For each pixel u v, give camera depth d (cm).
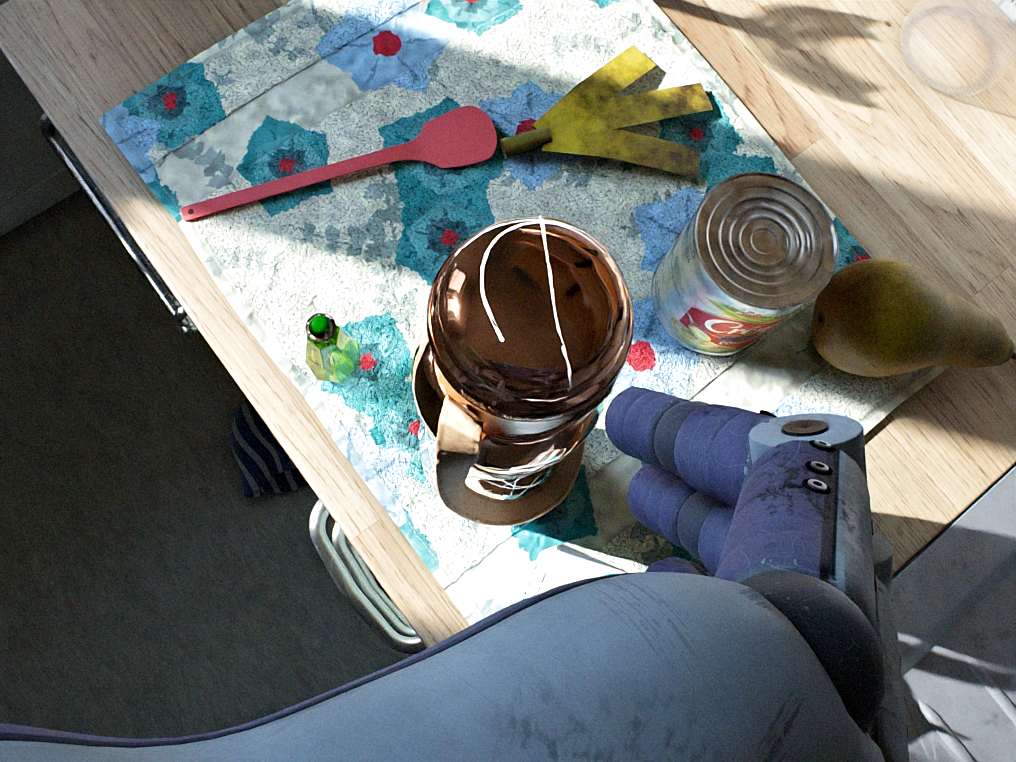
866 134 57.1
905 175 56.6
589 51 56.5
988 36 60.1
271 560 133.4
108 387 138.1
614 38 56.9
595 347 22.4
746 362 51.8
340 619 132.1
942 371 52.8
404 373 49.9
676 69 56.7
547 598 7.3
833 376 52.1
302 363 49.5
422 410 29.5
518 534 48.1
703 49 57.8
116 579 130.8
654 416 15.7
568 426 27.9
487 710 6.1
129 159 51.9
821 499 10.1
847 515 9.9
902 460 51.5
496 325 22.2
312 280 50.9
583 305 22.5
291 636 130.8
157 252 50.9
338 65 54.7
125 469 135.1
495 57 55.8
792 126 56.8
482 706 6.2
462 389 23.3
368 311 50.7
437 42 55.7
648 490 17.7
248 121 53.2
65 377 138.0
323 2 55.8
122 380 138.6
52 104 52.8
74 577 130.3
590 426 29.6
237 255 50.9
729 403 51.1
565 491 42.0
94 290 142.0
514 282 22.5
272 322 50.0
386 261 51.6
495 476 32.5
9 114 123.2
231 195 51.5
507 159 54.0
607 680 6.4
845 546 9.1
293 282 50.7
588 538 48.3
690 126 55.7
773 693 6.8
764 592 8.2
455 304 22.5
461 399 25.9
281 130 53.2
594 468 49.4
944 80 58.8
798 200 45.0
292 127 53.3
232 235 51.2
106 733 125.2
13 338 138.8
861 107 57.7
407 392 49.6
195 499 134.8
